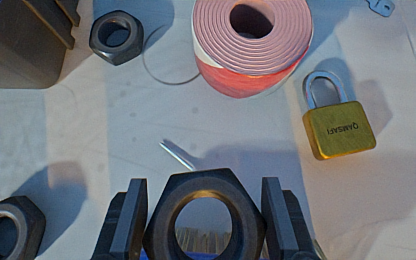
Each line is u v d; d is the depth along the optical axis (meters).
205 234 0.256
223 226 0.261
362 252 0.254
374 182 0.277
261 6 0.289
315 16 0.354
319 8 0.359
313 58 0.330
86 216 0.263
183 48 0.334
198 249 0.254
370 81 0.320
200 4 0.279
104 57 0.313
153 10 0.355
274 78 0.259
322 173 0.280
